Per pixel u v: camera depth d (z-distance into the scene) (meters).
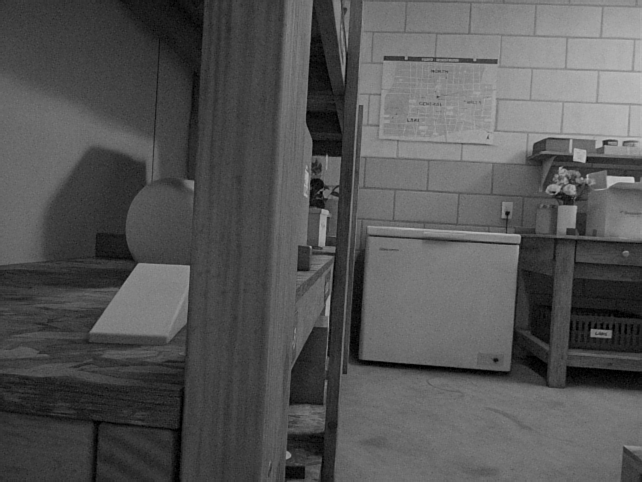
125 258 0.886
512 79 3.380
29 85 0.759
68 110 0.863
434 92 3.424
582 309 3.155
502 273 2.826
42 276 0.575
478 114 3.398
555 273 2.703
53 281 0.539
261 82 0.211
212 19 0.213
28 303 0.402
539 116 3.368
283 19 0.212
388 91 3.453
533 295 3.394
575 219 2.828
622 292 3.338
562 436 2.026
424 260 2.866
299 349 0.689
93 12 0.919
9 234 0.736
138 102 1.124
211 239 0.215
